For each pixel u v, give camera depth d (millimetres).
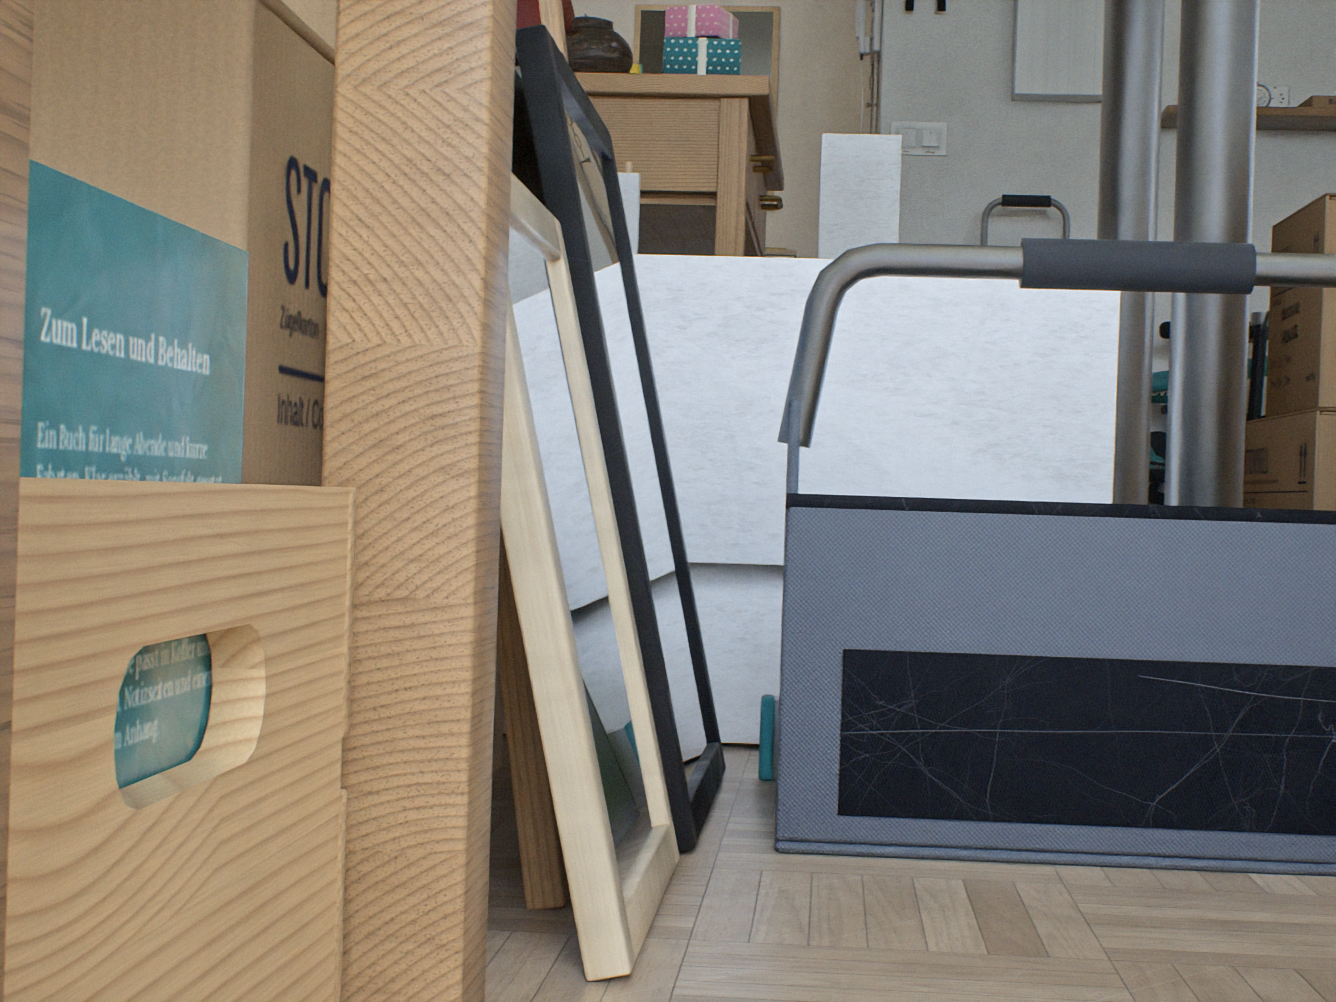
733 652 1436
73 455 382
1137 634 1007
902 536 1013
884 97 5372
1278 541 1003
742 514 1406
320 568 516
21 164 250
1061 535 1009
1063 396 1387
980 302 1389
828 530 1015
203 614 421
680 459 1408
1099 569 1008
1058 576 1009
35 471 364
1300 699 1000
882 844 1017
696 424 1406
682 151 2965
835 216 2402
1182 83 1366
